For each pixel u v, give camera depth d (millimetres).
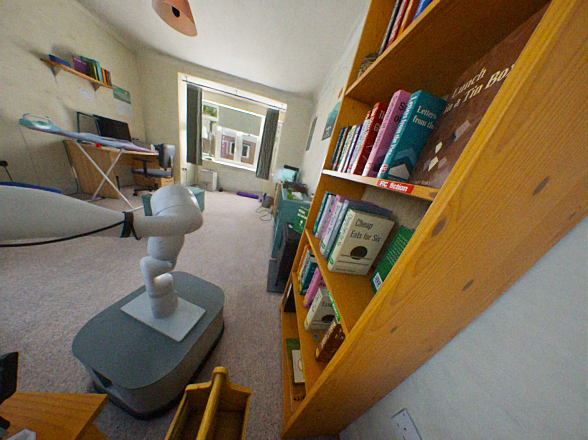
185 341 571
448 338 321
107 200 1990
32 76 1433
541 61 122
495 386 264
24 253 998
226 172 3794
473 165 157
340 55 1563
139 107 2633
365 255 489
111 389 527
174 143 2970
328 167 704
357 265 504
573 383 199
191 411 547
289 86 2496
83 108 1877
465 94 239
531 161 160
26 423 190
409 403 396
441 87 409
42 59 1456
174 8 1140
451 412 313
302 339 573
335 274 494
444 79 379
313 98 2716
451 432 306
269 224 2567
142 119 2741
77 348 473
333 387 377
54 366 585
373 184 323
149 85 2560
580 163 167
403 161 335
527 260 233
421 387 377
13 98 1352
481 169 160
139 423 518
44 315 725
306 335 591
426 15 254
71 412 207
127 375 449
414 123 304
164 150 2206
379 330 277
